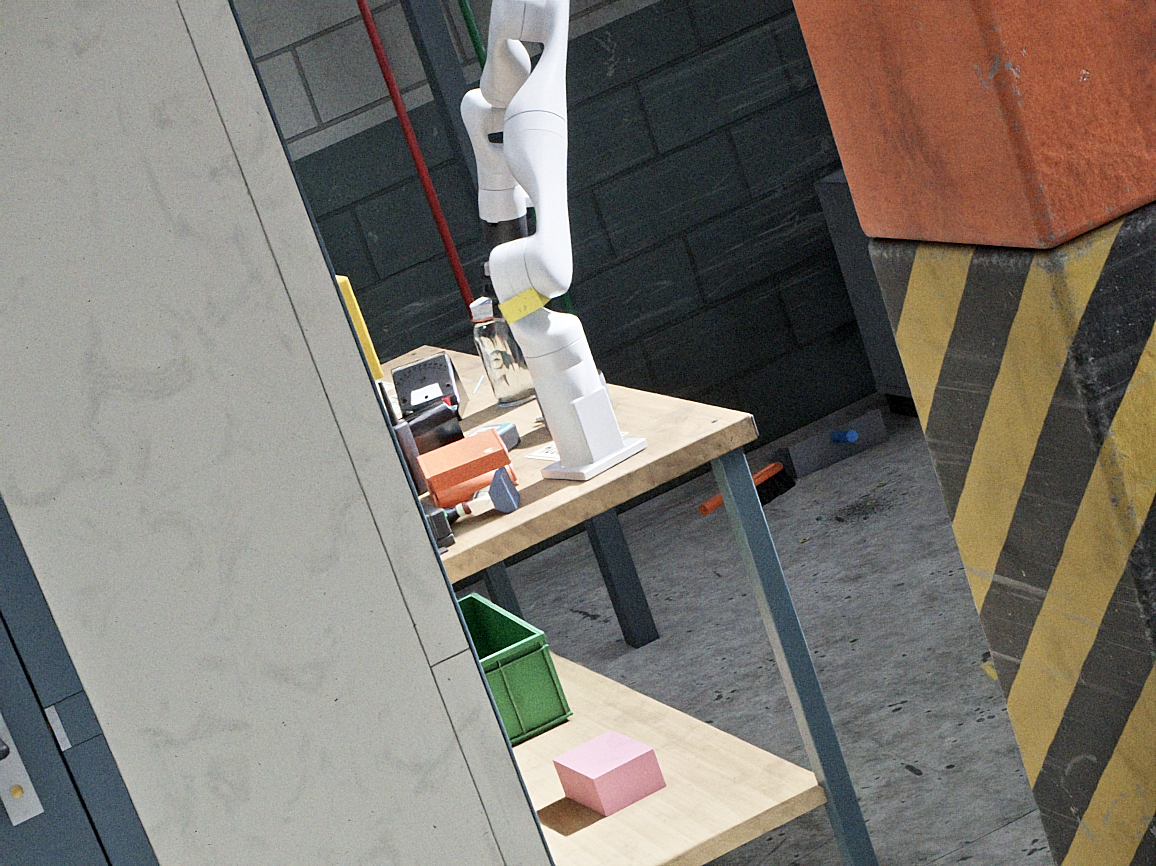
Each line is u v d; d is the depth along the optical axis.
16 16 3.228
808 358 7.153
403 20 6.618
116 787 3.490
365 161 6.672
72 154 3.286
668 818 4.305
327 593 3.514
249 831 3.559
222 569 3.464
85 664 3.439
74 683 3.441
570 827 4.421
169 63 3.295
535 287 3.886
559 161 3.932
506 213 4.384
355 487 3.492
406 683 3.577
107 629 3.437
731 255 7.020
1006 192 2.838
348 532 3.504
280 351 3.420
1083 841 3.349
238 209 3.362
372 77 6.628
